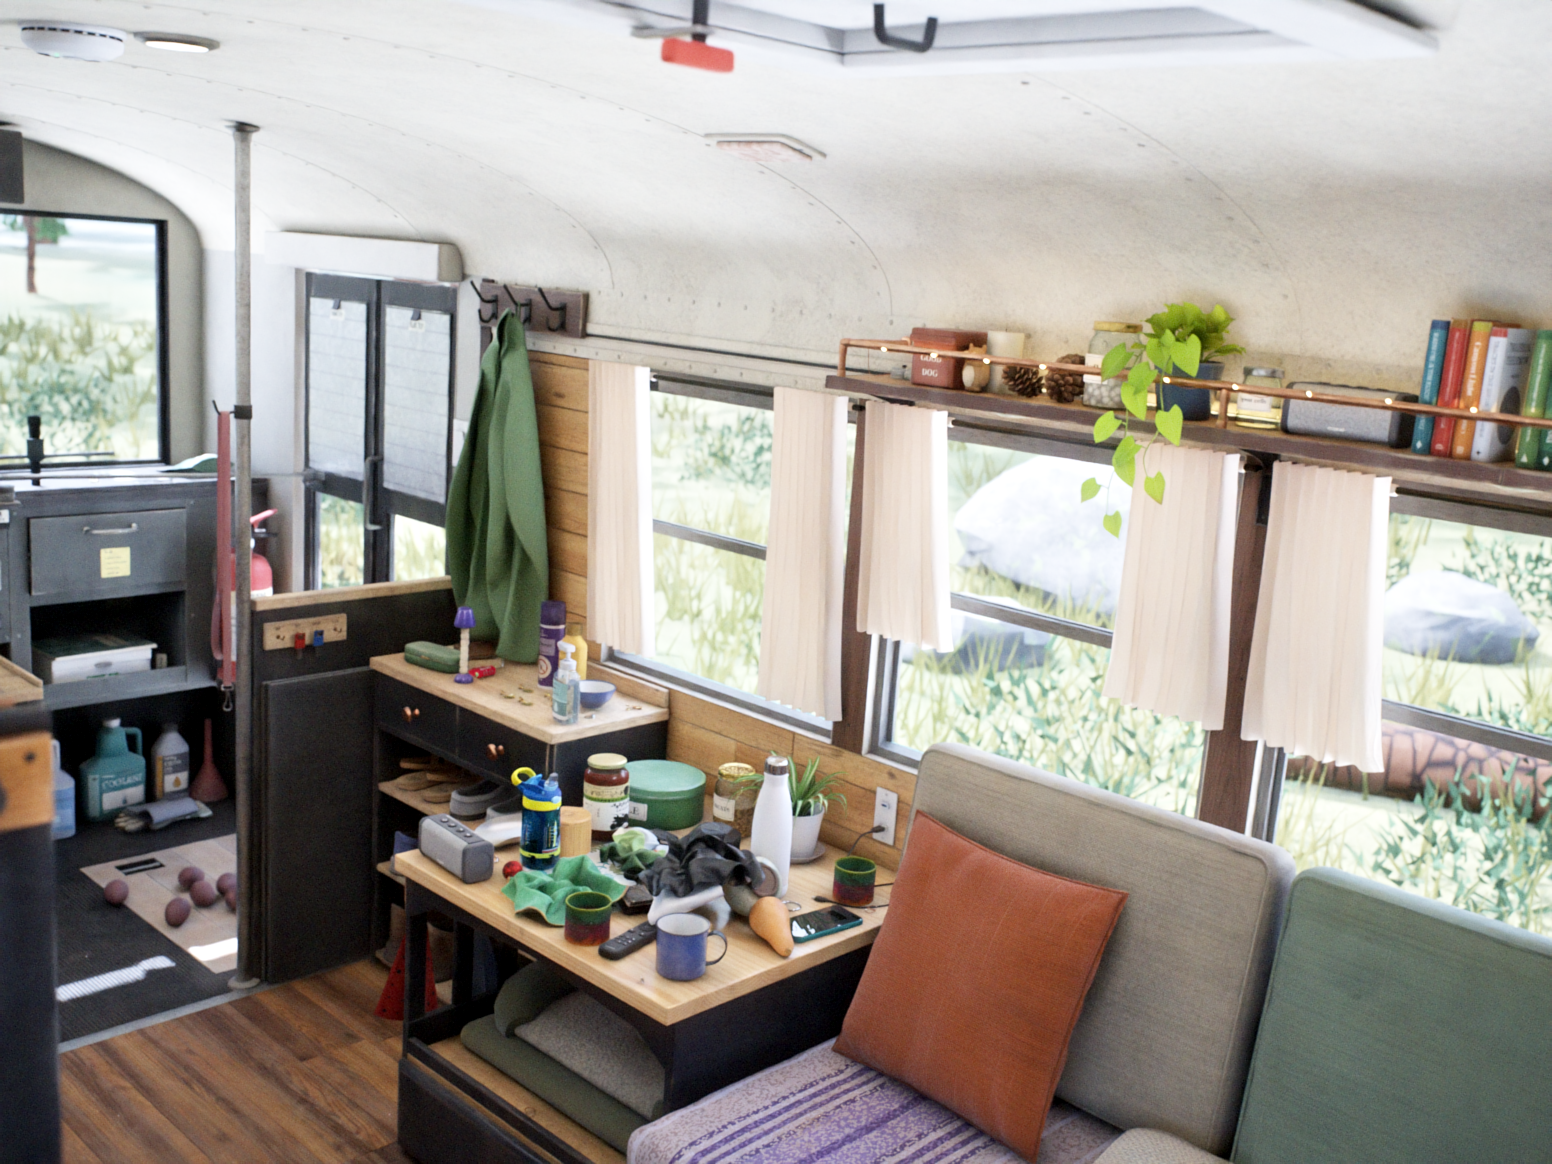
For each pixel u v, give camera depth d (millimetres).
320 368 4201
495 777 3254
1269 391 2108
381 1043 3328
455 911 2735
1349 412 2079
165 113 3195
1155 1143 2135
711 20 1500
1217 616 2340
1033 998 2239
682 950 2391
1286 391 2092
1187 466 2327
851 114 2044
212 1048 3259
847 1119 2309
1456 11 1220
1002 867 2372
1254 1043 2229
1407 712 2245
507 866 2722
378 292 3986
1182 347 2185
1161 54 1385
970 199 2347
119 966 3585
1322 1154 2087
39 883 1050
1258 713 2333
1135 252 2310
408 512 3980
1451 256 1966
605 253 3262
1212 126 1763
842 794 2892
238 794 3437
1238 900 2196
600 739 3184
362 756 3609
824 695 2935
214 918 3867
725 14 1511
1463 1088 1966
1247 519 2336
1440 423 1978
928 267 2653
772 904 2557
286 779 3475
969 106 1882
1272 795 2420
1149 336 2276
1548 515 2006
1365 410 2063
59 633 4368
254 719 3425
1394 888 2114
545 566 3484
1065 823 2390
